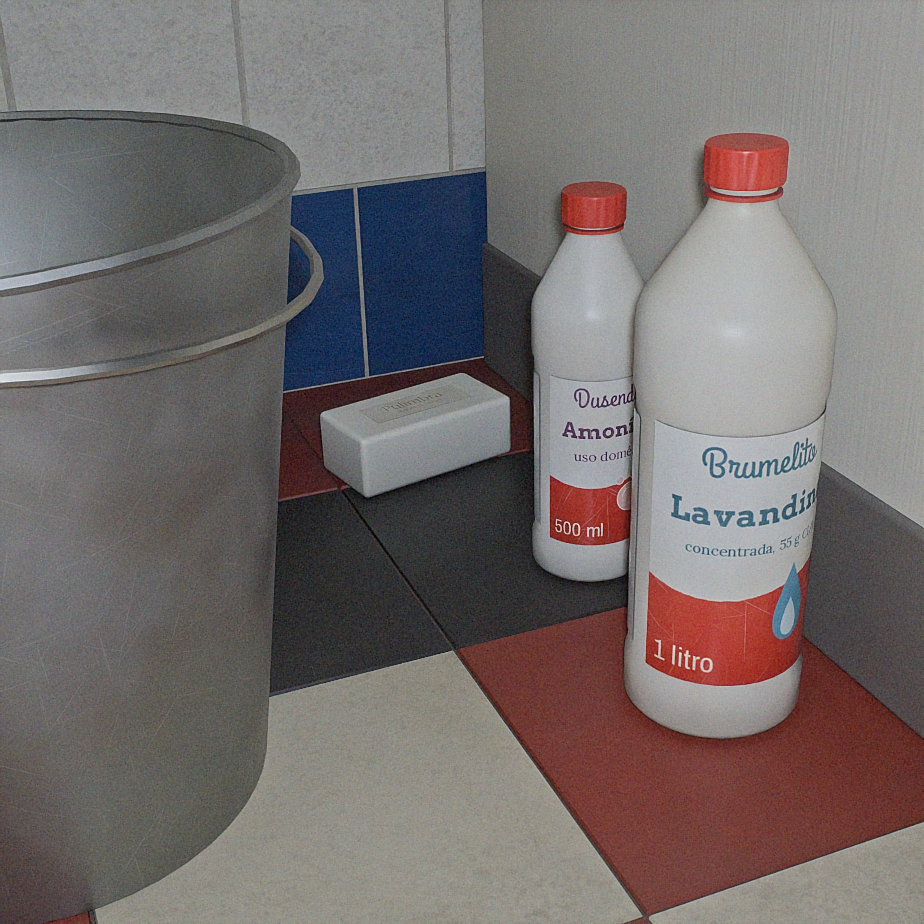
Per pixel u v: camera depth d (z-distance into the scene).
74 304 0.390
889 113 0.544
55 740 0.466
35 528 0.419
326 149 0.924
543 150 0.861
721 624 0.574
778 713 0.604
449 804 0.570
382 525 0.799
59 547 0.428
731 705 0.592
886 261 0.564
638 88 0.731
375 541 0.793
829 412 0.622
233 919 0.514
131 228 0.607
